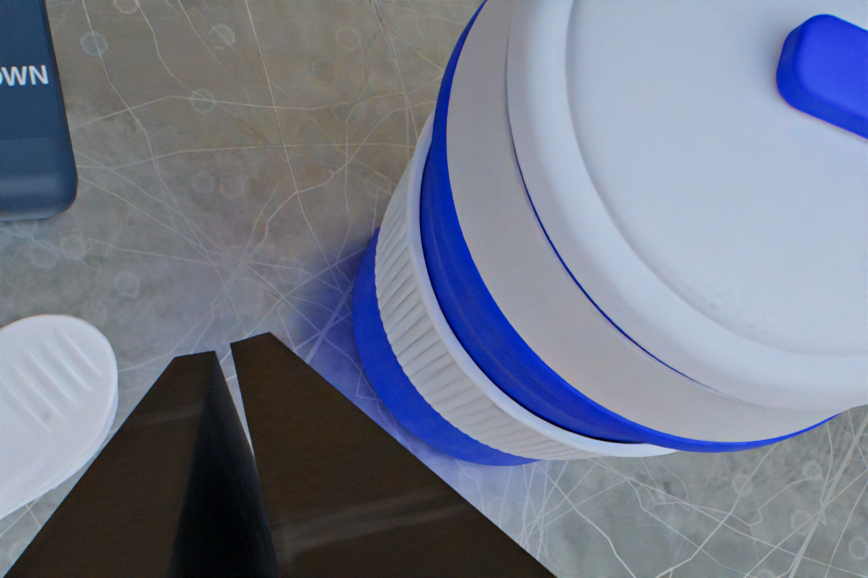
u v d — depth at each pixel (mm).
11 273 392
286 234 414
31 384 340
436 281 356
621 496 433
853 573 451
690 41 303
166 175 406
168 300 402
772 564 444
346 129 422
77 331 337
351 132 423
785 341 306
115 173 402
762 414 322
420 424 408
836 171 308
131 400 396
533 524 424
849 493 454
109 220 400
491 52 316
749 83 305
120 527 71
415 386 390
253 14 419
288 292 412
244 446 82
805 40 300
